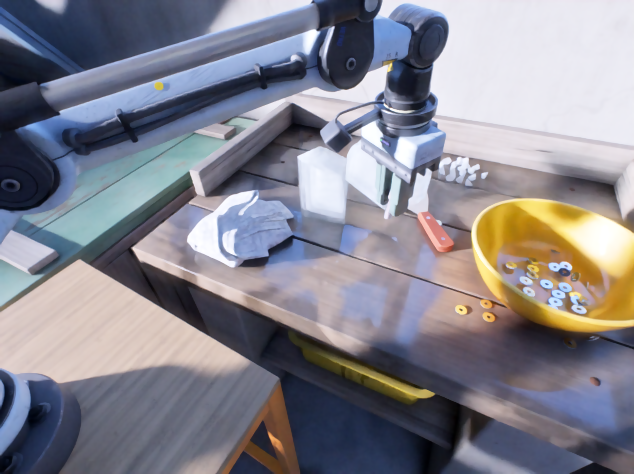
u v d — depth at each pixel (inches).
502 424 22.23
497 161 33.97
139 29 47.32
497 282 18.49
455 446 30.02
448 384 18.57
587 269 22.03
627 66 27.64
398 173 15.72
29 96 6.89
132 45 49.76
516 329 20.28
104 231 28.72
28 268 24.78
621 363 18.59
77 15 50.85
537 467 23.78
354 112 37.48
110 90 7.48
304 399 46.47
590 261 22.04
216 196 31.12
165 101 9.09
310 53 10.32
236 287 23.18
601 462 16.87
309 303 22.05
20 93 6.88
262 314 23.49
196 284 25.29
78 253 27.10
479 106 34.41
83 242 27.75
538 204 23.14
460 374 18.36
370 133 16.16
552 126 32.65
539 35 28.86
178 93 9.40
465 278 23.27
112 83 7.39
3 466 13.95
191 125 10.13
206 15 41.41
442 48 12.50
